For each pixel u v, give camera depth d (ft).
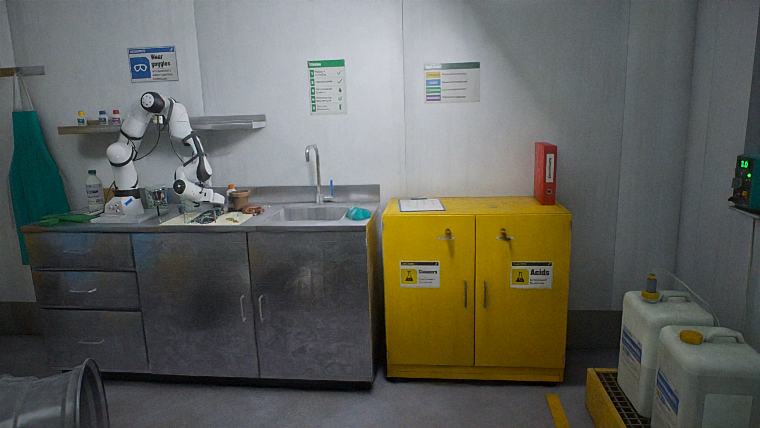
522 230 8.042
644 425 6.525
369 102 9.439
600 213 9.392
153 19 9.562
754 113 6.795
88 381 6.760
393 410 8.172
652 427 6.285
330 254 8.115
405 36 9.119
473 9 8.894
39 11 9.777
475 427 7.671
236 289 8.432
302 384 8.925
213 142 9.941
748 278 6.252
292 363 8.608
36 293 8.893
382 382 9.008
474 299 8.442
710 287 8.166
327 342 8.450
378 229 9.426
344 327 8.357
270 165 9.910
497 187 9.505
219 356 8.740
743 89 7.215
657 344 6.415
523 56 8.965
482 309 8.395
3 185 10.664
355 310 8.271
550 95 9.053
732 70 7.484
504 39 8.941
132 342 8.880
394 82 9.311
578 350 9.899
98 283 8.707
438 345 8.619
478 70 9.088
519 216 8.000
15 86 10.011
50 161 10.256
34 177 10.336
